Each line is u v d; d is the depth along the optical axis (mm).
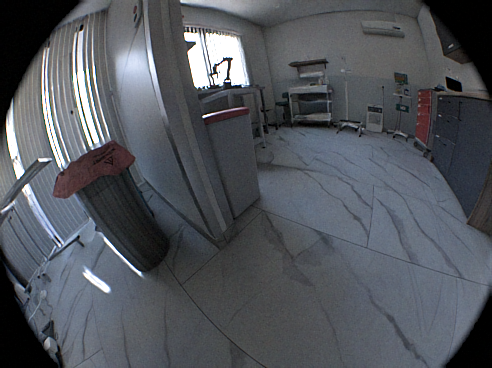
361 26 1107
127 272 591
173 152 452
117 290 486
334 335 289
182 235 804
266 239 693
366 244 533
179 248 721
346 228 639
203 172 513
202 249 699
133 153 1487
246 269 575
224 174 689
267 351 297
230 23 1744
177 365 245
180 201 729
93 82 734
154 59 253
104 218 409
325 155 1425
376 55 1363
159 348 289
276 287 488
